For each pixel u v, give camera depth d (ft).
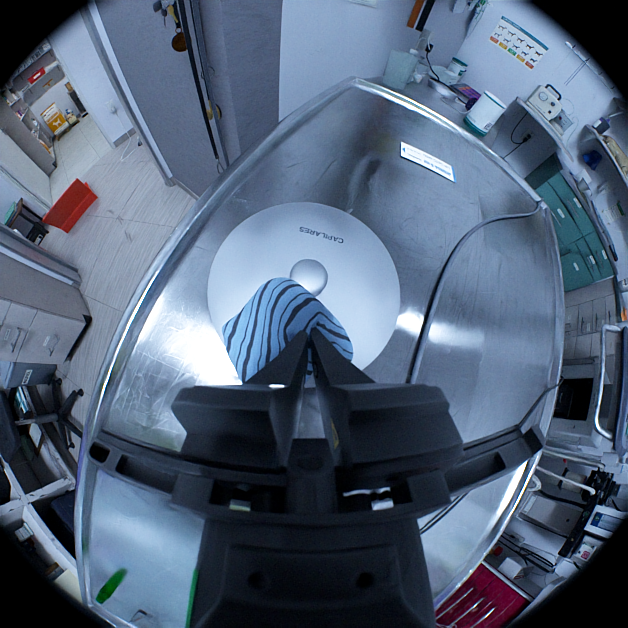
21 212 2.093
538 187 2.494
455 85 2.177
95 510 0.383
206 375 0.598
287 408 0.229
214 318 0.620
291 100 1.445
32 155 2.411
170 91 1.242
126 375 0.561
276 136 0.790
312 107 0.877
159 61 0.862
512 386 0.693
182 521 0.460
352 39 1.032
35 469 1.526
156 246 3.613
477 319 0.733
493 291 0.775
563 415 1.909
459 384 0.669
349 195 0.786
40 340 1.866
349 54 1.220
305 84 1.351
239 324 0.568
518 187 1.060
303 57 1.039
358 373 0.253
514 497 0.551
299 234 0.705
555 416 2.120
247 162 0.735
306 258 0.689
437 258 0.764
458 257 0.784
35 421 1.579
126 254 3.508
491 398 0.670
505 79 1.734
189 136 1.870
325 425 0.287
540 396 0.704
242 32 0.591
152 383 0.570
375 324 0.666
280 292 0.480
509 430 0.177
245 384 0.225
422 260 0.755
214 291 0.637
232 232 0.684
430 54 1.724
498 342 0.726
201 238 0.689
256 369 0.519
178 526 0.451
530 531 1.424
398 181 0.839
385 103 1.042
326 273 0.623
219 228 0.703
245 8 0.423
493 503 0.560
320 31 0.831
